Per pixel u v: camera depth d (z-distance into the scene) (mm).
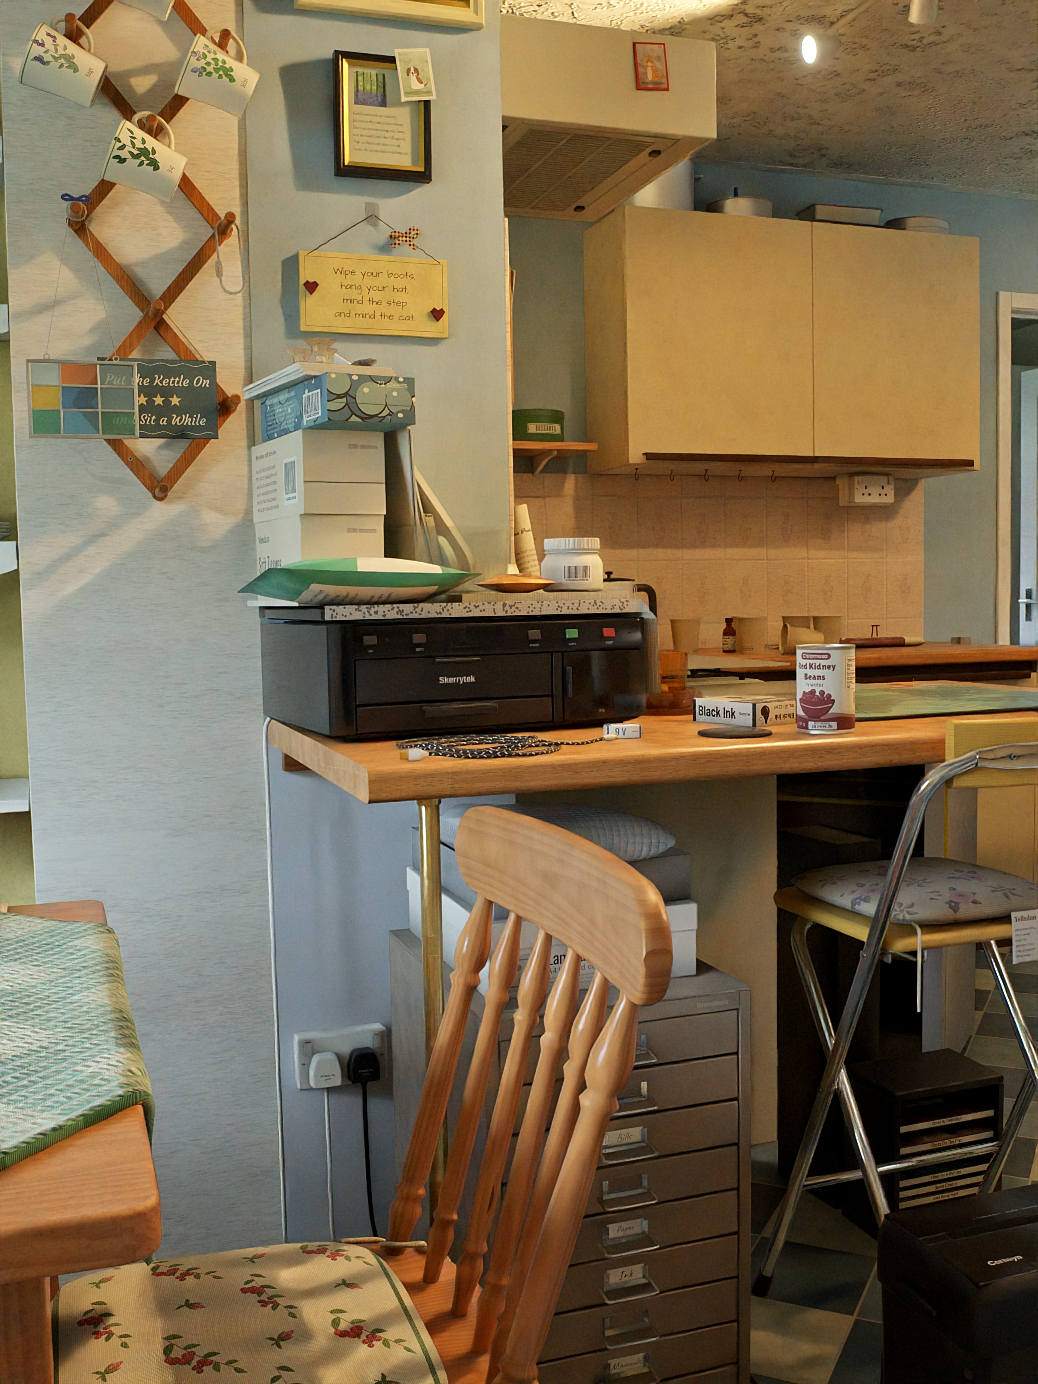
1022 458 5876
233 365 2037
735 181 4158
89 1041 991
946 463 4089
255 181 2024
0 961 1214
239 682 2073
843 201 4289
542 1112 1127
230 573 2057
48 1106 861
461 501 2166
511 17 2352
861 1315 1998
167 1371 1033
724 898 2571
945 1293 1419
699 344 3817
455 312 2141
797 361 3924
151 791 2040
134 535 2006
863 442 4017
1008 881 1893
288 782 2105
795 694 2235
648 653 1853
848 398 3989
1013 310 4543
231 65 1908
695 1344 1705
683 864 1750
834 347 3962
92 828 2015
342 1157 2176
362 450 1779
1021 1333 1391
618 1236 1655
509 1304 1064
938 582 4507
